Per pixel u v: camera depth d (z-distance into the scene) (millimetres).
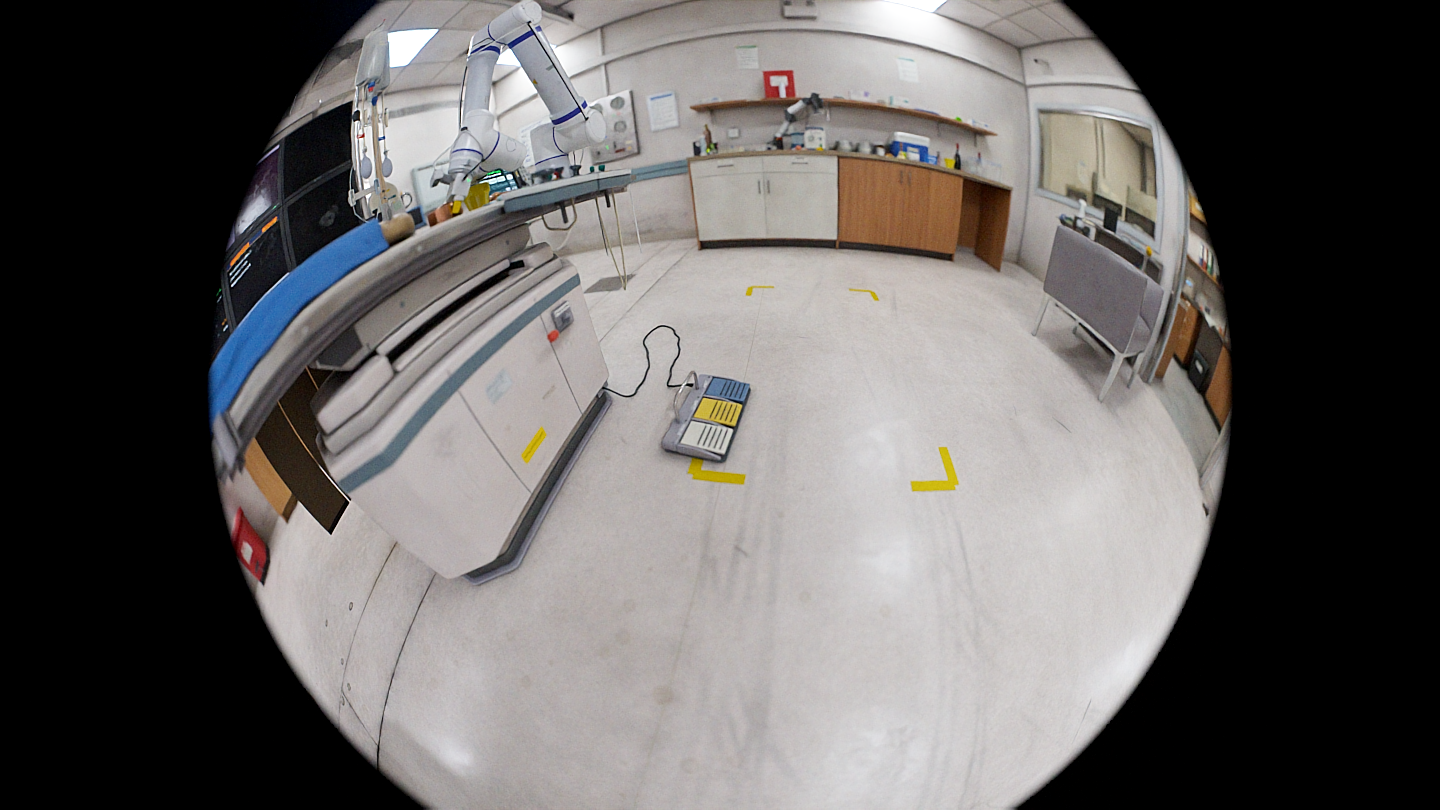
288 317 130
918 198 2099
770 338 1444
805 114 2280
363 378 316
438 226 441
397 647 344
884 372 1170
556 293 810
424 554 439
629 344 1535
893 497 747
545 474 844
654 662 490
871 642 471
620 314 1850
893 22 1289
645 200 3150
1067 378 967
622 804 191
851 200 2286
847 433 951
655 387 1236
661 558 695
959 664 360
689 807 202
